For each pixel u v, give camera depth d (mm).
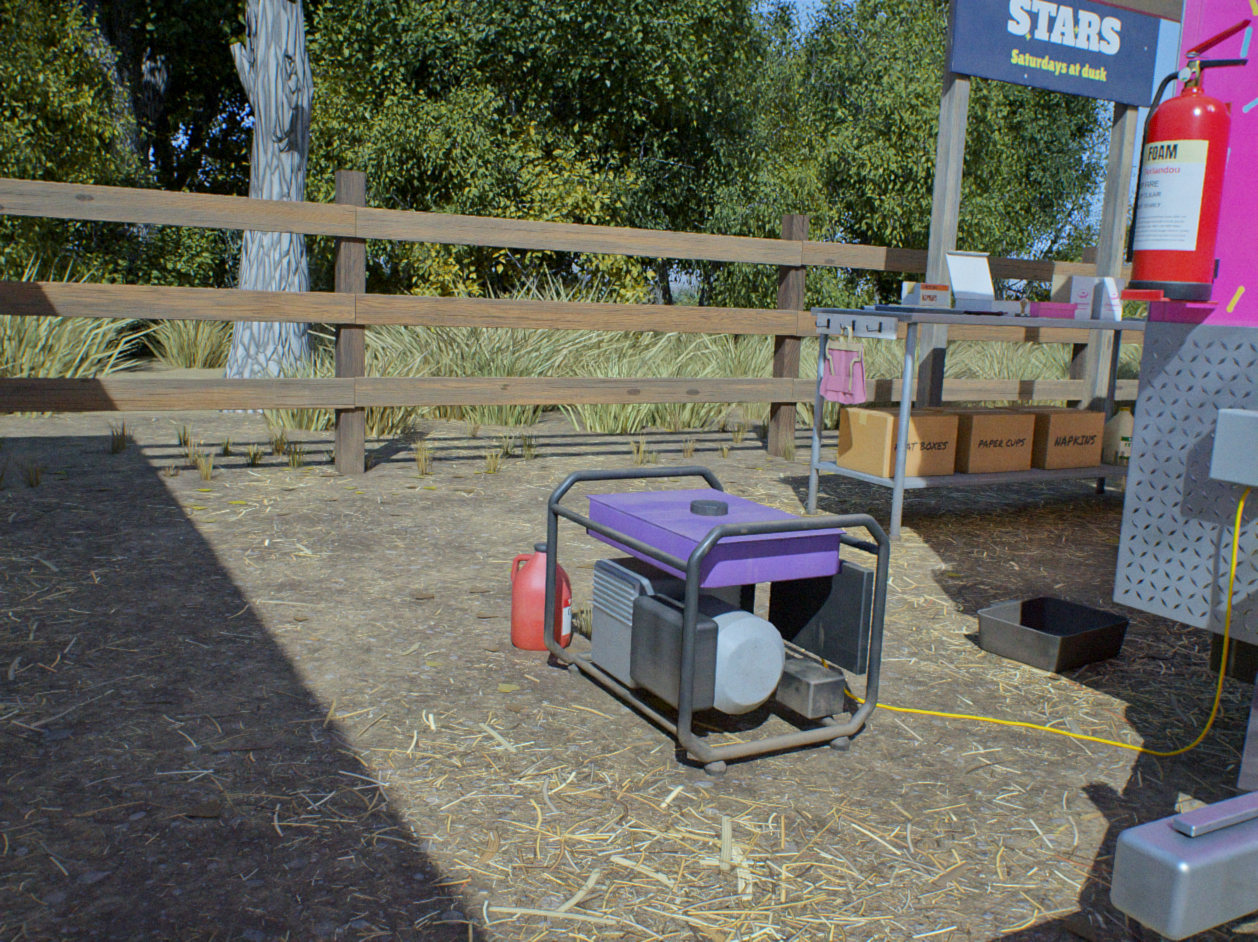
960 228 12479
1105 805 2046
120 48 11641
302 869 1699
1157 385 2326
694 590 2007
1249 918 1683
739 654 2158
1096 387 5948
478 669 2615
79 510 4116
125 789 1933
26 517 3963
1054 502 5245
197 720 2243
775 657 2203
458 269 9950
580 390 5617
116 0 11402
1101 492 5542
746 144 11399
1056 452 4764
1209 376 2224
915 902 1685
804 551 2196
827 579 2341
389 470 5285
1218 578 2223
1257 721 1471
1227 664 2400
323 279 11314
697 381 5945
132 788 1938
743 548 2122
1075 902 1706
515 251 11706
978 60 5152
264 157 7282
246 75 7246
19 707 2268
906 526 4521
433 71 9896
